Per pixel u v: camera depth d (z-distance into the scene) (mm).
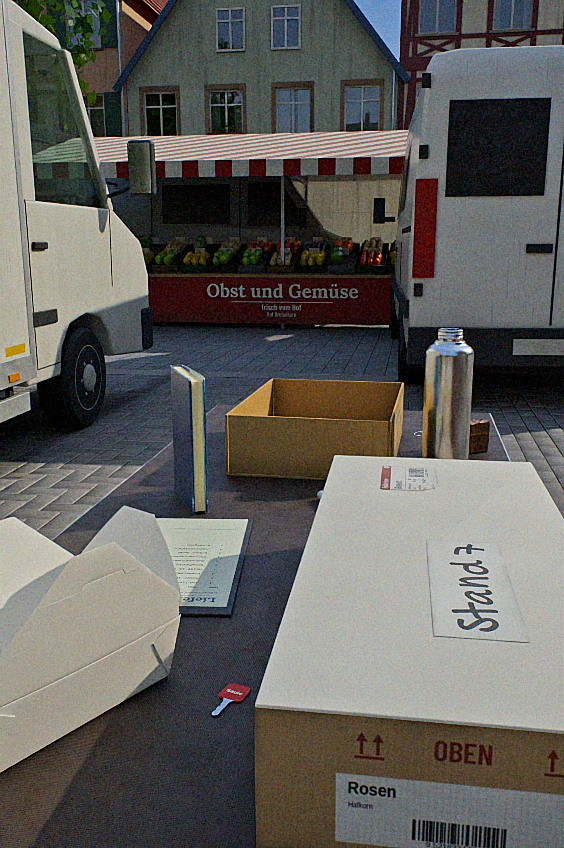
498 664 554
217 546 1100
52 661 648
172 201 13178
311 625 610
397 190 12900
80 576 647
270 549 1101
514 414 5627
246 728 697
